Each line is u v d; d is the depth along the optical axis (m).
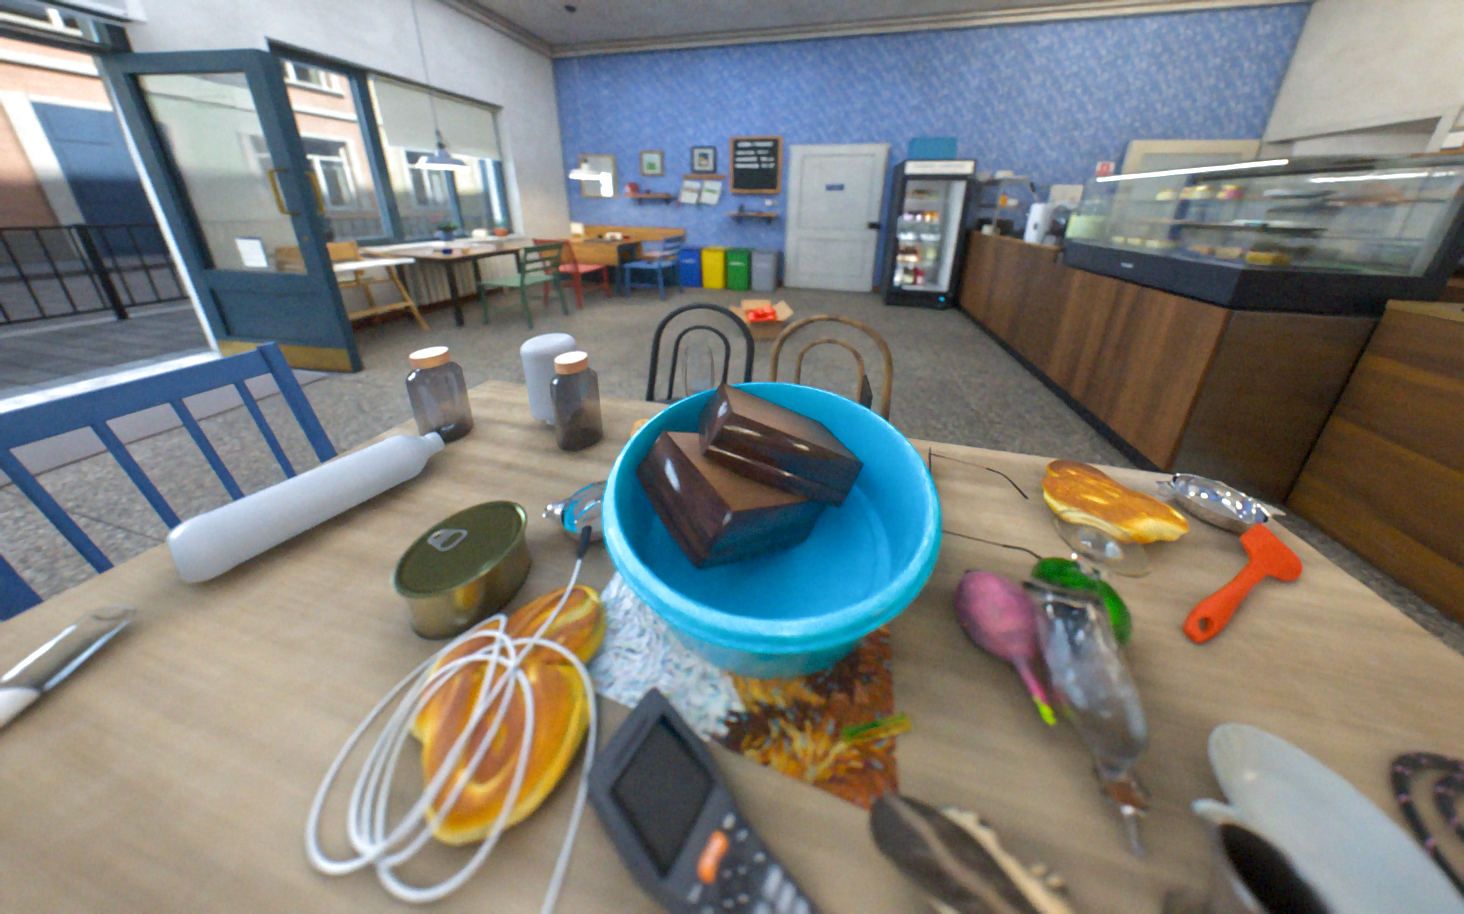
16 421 0.558
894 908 0.215
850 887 0.221
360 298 2.680
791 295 3.899
